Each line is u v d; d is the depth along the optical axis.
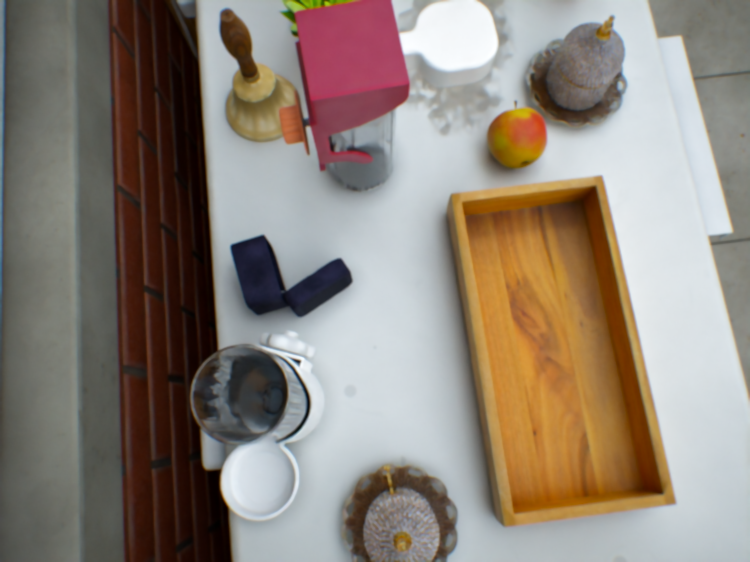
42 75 0.625
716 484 0.580
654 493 0.539
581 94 0.627
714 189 0.666
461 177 0.650
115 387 0.632
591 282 0.613
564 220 0.628
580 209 0.630
